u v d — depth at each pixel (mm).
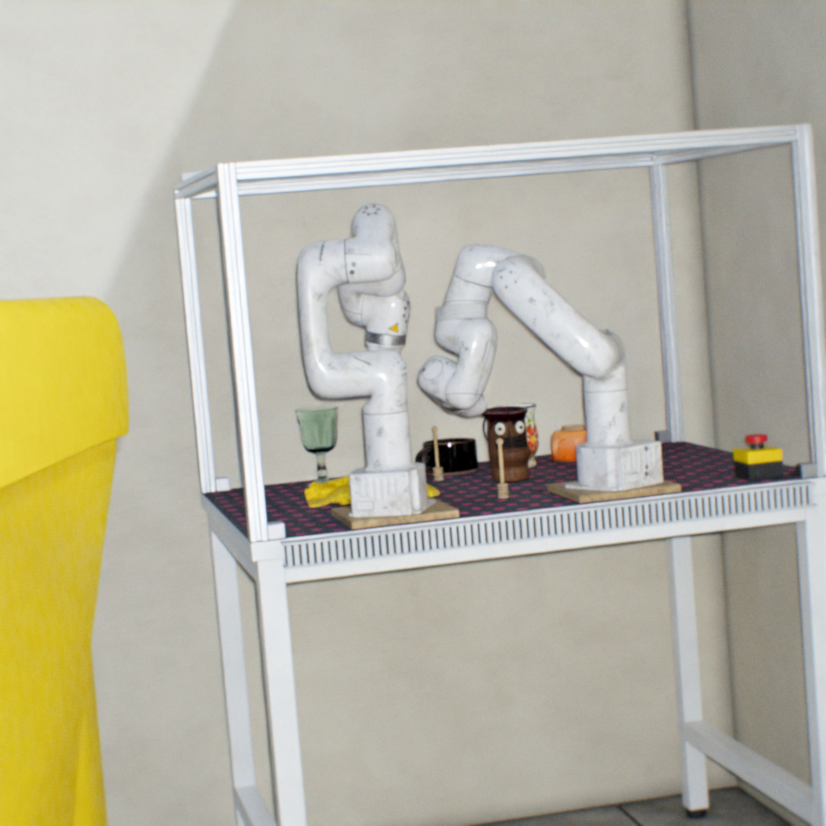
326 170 3044
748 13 3759
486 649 4102
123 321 3877
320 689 4027
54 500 1481
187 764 3976
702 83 4043
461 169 3840
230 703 3784
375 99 3958
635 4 4067
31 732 1354
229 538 3446
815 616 3317
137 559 3920
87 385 1566
